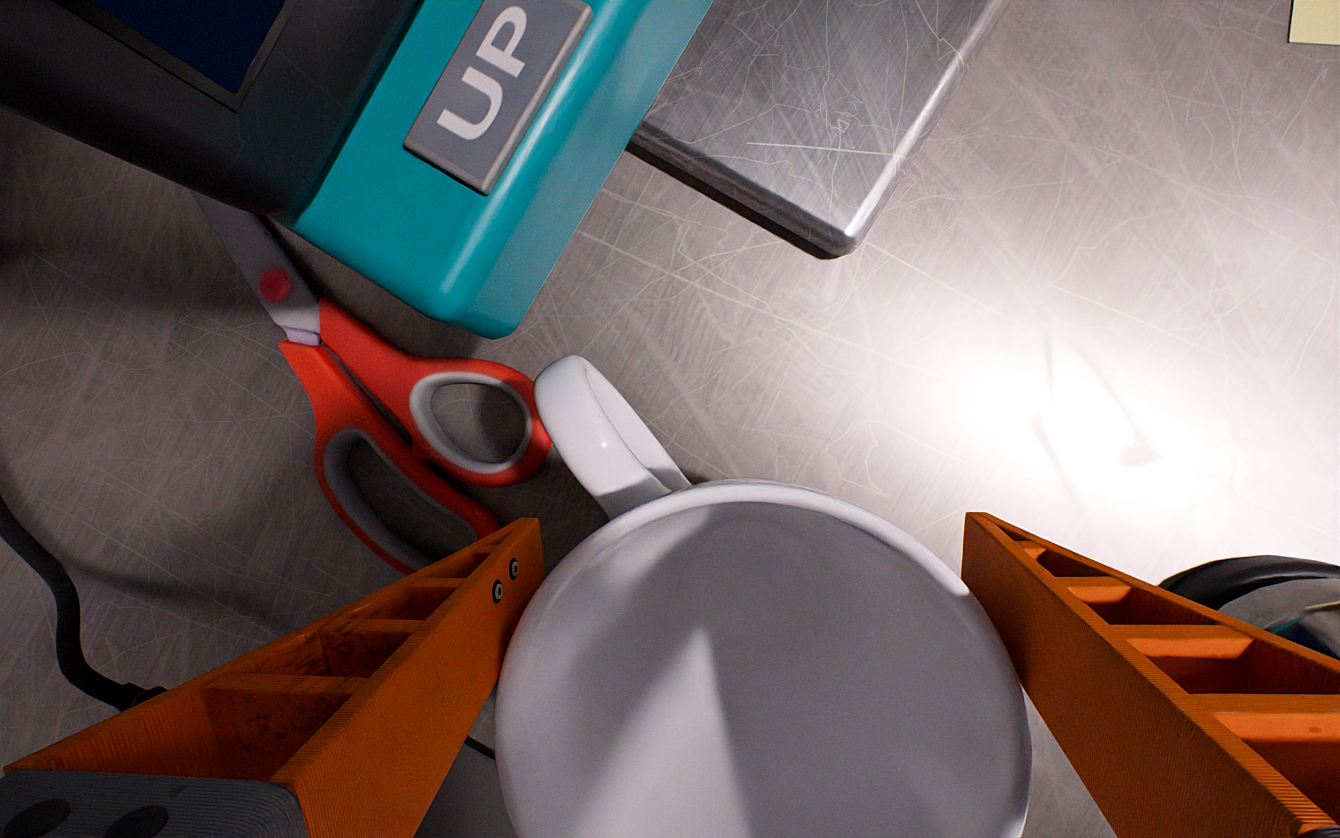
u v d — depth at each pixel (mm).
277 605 227
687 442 207
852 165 187
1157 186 188
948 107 196
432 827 168
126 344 236
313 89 95
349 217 111
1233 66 186
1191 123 187
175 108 80
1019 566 98
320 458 212
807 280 202
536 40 104
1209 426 186
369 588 222
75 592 228
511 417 215
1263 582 173
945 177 197
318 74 95
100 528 237
